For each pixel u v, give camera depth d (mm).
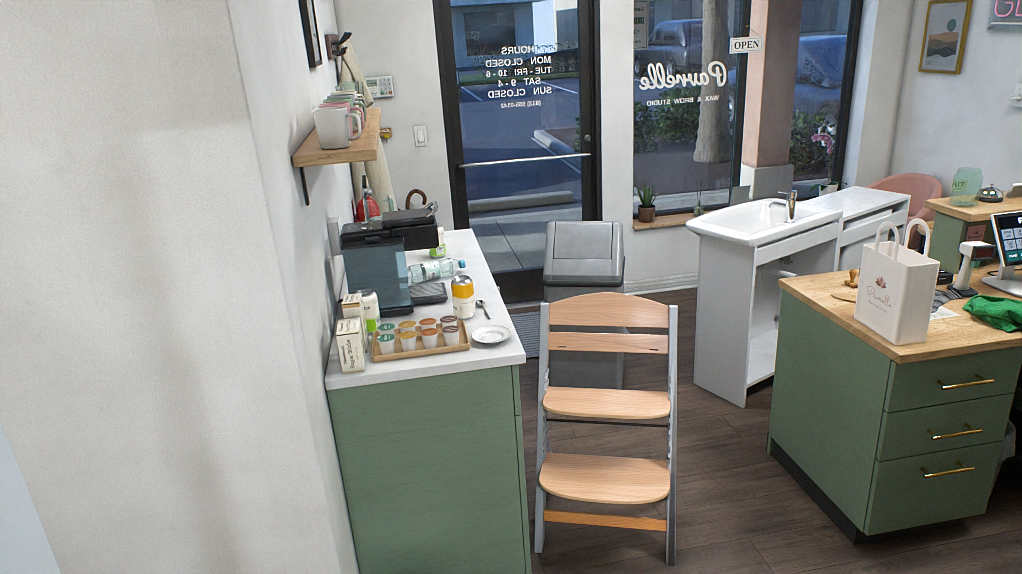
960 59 3749
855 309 2123
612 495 2131
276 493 1484
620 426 2975
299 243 1564
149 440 1387
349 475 1790
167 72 1157
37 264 1229
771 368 3142
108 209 1217
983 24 3595
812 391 2356
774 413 2637
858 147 4341
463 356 1748
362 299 1817
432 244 2020
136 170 1203
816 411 2346
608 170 4082
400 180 3881
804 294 2340
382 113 3734
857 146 4349
